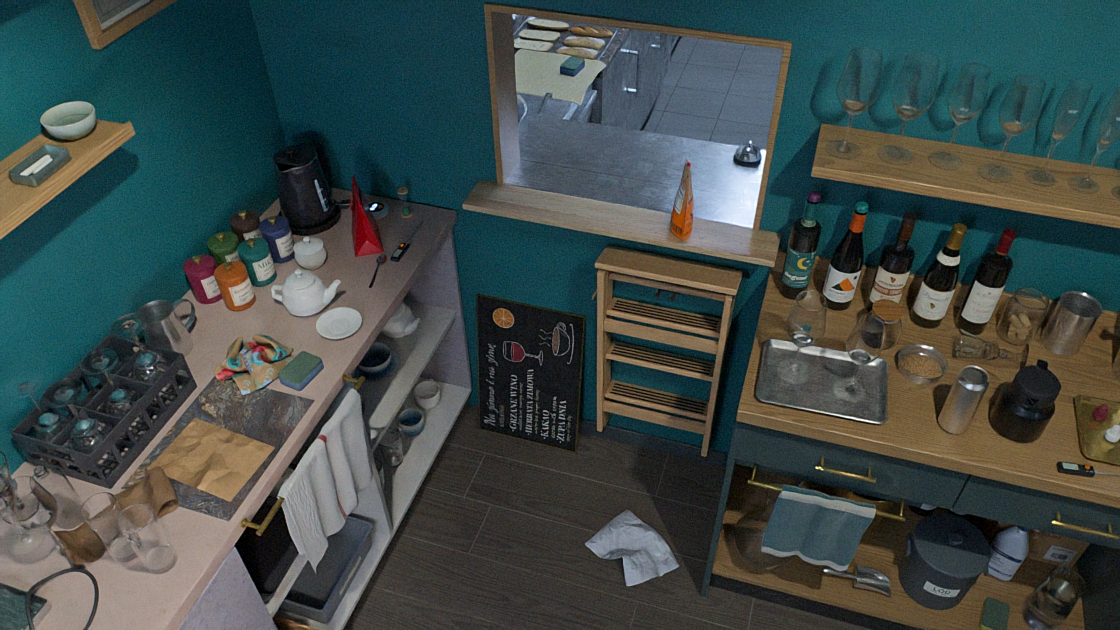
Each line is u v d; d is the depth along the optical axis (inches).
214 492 71.71
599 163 99.56
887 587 97.23
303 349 84.49
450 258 105.88
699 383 108.61
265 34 92.99
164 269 86.98
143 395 74.05
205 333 86.25
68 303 75.86
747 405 78.78
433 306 112.68
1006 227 81.37
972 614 94.75
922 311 84.93
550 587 104.67
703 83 197.22
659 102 190.93
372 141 98.52
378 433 97.13
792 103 79.76
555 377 113.38
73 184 73.64
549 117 107.27
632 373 111.19
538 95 122.67
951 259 80.58
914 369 81.70
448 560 107.47
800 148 82.58
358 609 102.67
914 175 73.66
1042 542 97.24
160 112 81.80
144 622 63.53
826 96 78.28
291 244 93.76
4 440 72.15
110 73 74.94
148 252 84.25
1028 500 75.94
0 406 71.06
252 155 97.00
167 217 85.81
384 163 100.20
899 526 103.19
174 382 77.52
